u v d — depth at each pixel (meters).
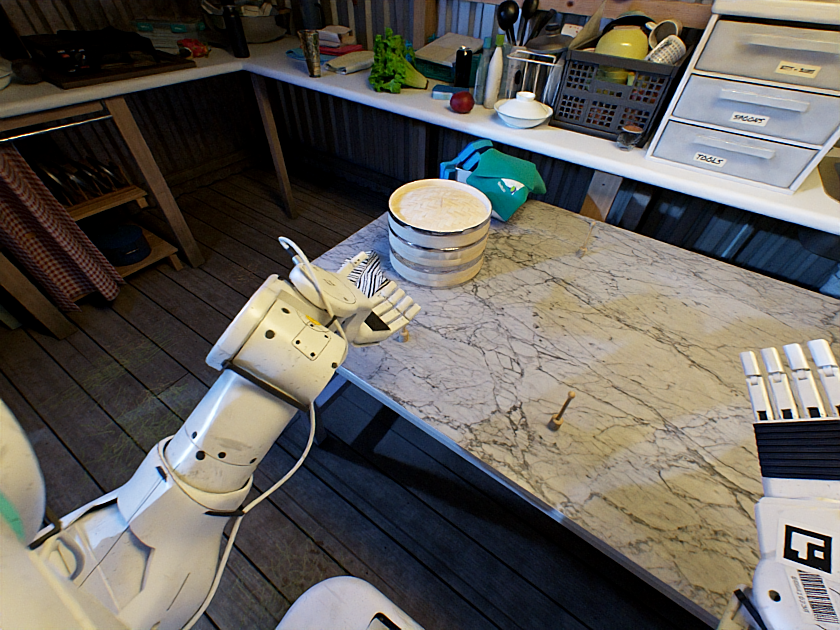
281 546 1.126
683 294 0.932
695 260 1.039
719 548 0.536
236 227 2.319
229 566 1.086
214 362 0.301
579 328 0.833
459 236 0.803
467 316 0.845
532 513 1.220
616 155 1.134
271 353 0.306
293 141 2.862
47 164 1.862
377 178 2.534
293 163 3.001
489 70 1.321
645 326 0.846
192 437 0.306
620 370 0.754
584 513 0.560
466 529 1.178
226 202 2.528
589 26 1.238
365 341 0.510
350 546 1.133
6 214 1.379
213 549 0.332
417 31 1.761
